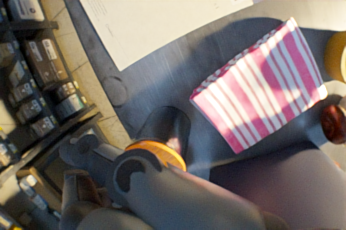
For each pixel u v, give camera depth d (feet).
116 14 0.775
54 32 3.807
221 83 0.800
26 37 3.610
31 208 2.814
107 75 0.974
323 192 0.532
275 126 0.857
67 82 4.111
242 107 0.873
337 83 0.695
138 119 1.090
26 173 2.366
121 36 0.835
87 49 0.910
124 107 1.066
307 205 0.532
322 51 0.645
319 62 0.678
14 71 2.715
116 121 4.912
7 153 2.006
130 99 1.027
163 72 0.903
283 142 0.967
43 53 3.221
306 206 0.531
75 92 4.210
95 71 0.976
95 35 0.857
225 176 1.015
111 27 0.816
